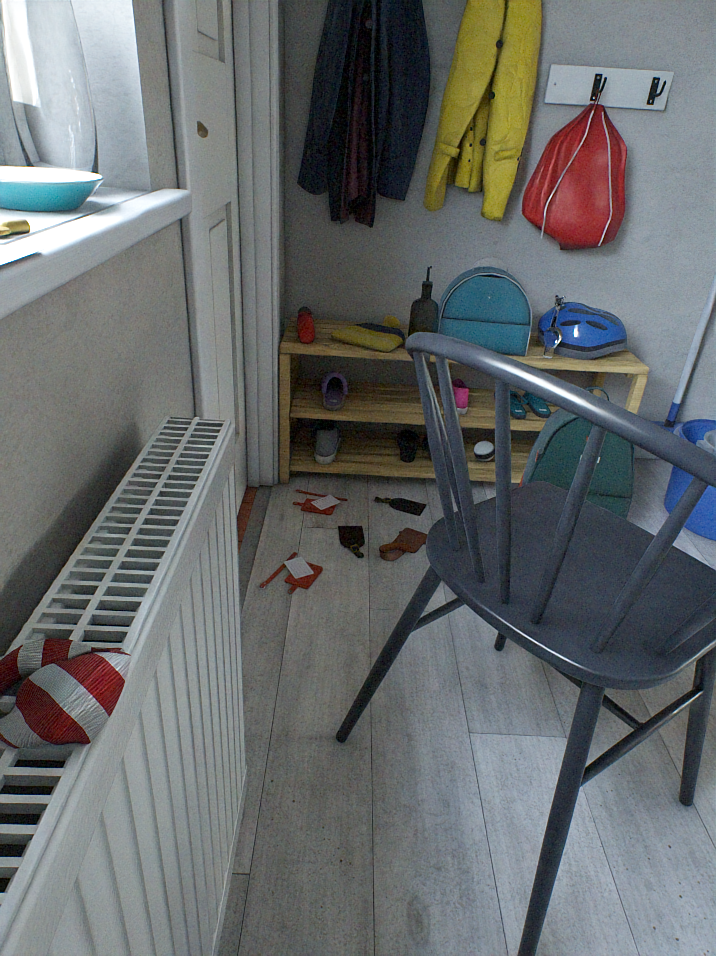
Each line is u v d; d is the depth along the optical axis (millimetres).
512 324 1854
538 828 1095
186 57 746
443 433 1012
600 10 1728
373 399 2067
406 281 2069
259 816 1080
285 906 963
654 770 1210
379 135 1788
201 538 543
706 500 1879
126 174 683
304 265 2043
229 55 1423
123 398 638
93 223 491
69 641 360
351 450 2148
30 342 448
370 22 1612
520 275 2061
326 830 1067
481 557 911
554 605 899
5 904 260
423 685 1351
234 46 1452
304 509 1910
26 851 279
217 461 601
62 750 322
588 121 1775
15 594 447
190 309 860
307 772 1157
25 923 262
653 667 804
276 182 1610
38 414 465
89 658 334
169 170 754
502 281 1819
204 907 669
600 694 818
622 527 1086
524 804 1131
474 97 1705
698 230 1998
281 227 1903
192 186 799
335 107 1775
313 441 2191
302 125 1854
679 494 1969
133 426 672
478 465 2112
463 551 995
